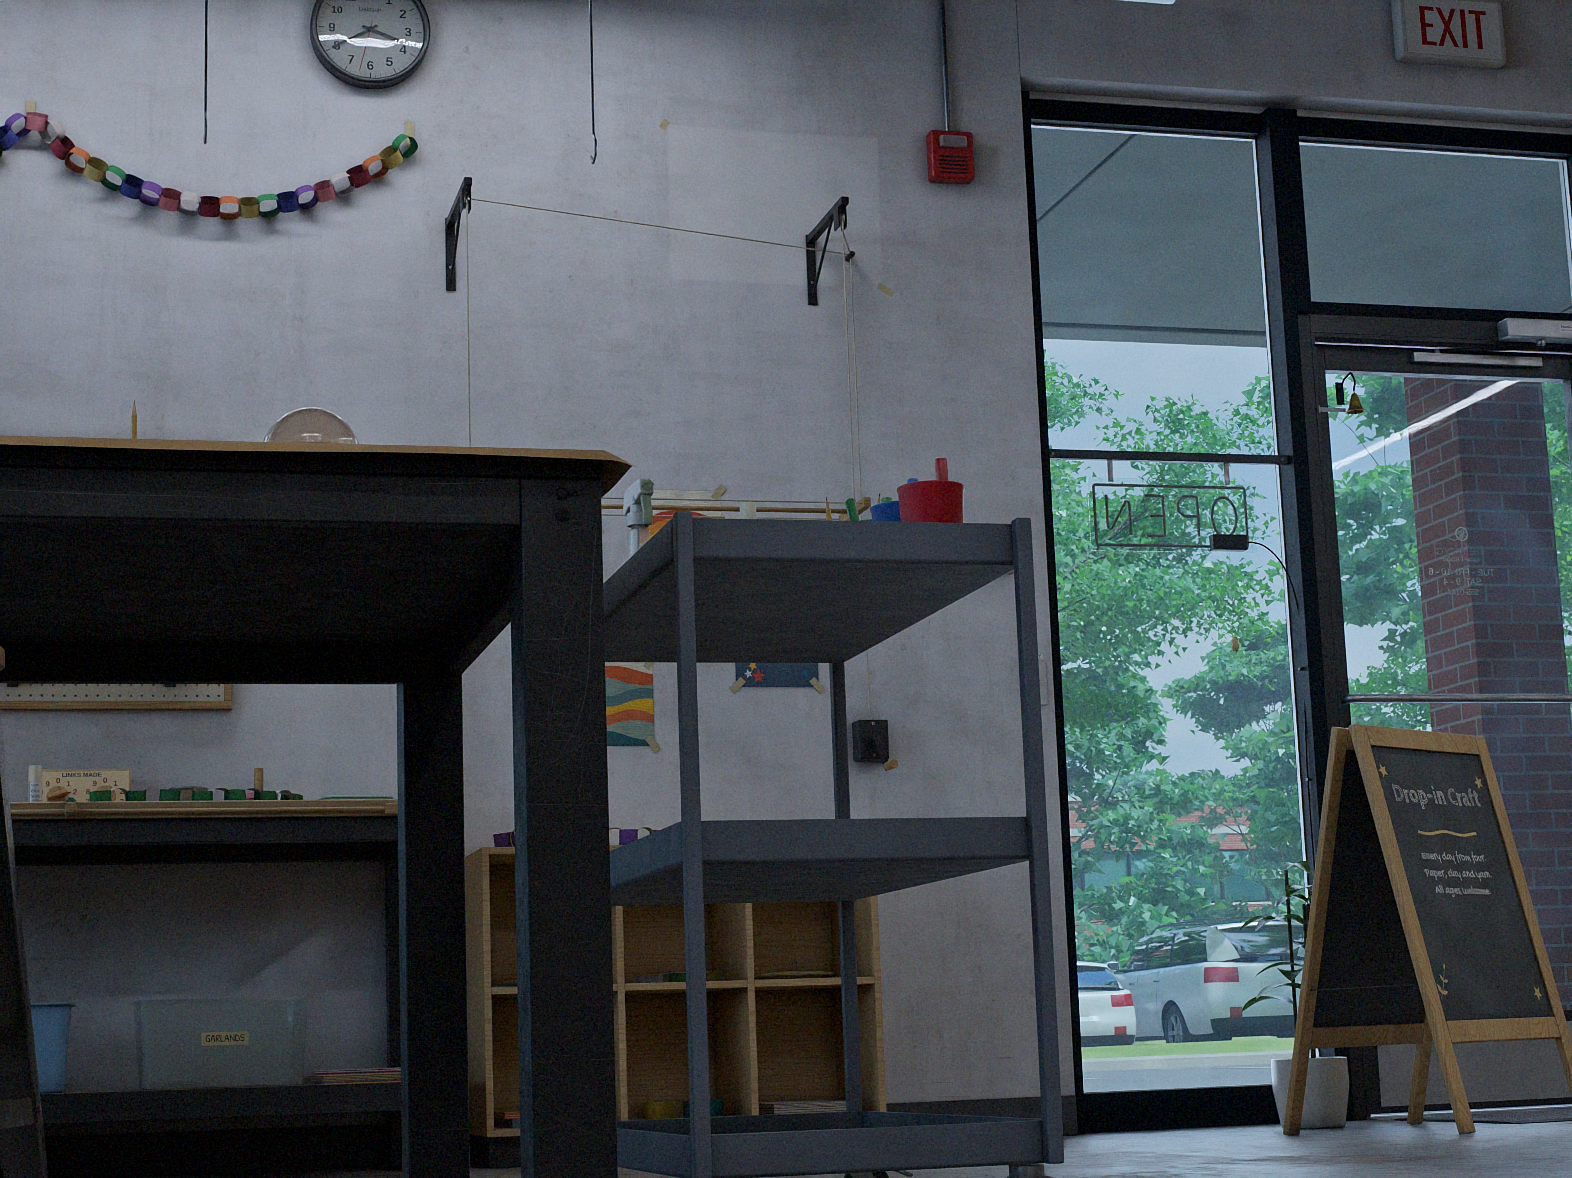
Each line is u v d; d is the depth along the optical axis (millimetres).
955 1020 6475
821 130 6811
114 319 6245
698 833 2952
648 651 3708
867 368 6725
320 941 6110
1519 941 6073
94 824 5405
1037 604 6730
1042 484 6795
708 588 3222
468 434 6421
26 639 3778
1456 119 7440
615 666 6411
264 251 6370
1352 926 6075
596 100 6664
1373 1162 4641
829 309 6727
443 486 2812
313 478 2777
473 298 6486
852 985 3812
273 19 6480
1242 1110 6757
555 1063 2732
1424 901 5865
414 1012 3812
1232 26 7188
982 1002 6502
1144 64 7095
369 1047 6096
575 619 2822
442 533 3127
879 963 6066
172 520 2734
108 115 6329
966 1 6989
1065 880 6674
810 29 6855
